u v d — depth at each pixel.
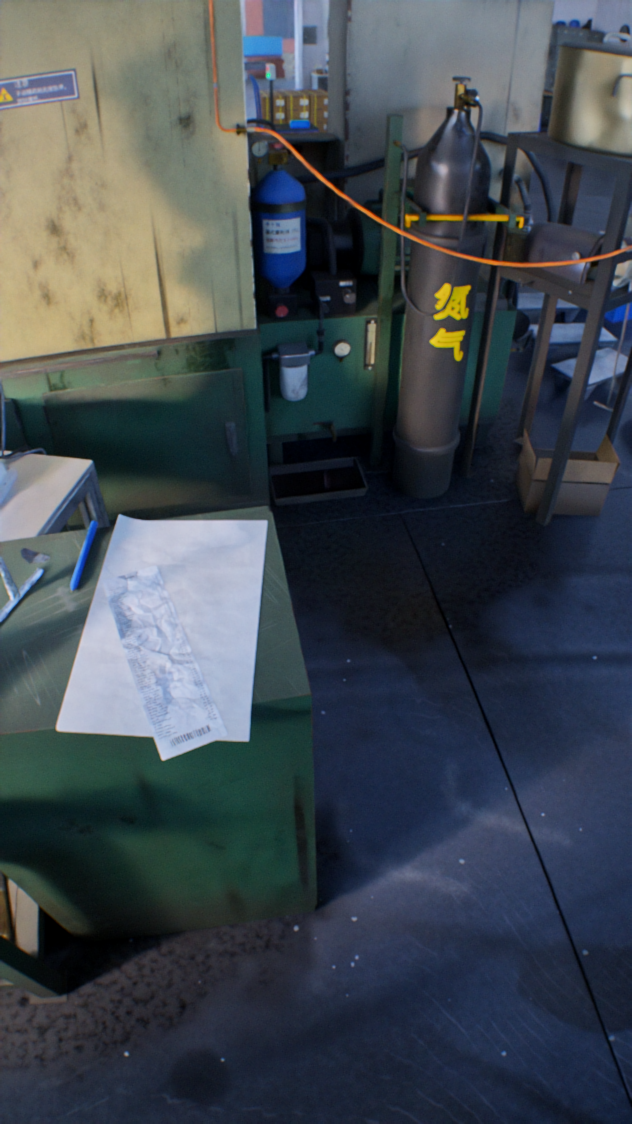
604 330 3.384
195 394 1.955
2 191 1.466
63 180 1.487
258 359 1.930
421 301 1.960
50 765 0.792
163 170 1.528
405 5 1.897
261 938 1.366
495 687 1.871
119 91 1.368
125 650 0.823
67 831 0.927
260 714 0.794
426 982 1.295
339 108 2.213
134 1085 1.122
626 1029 1.195
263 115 7.542
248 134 8.575
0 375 1.759
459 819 1.581
